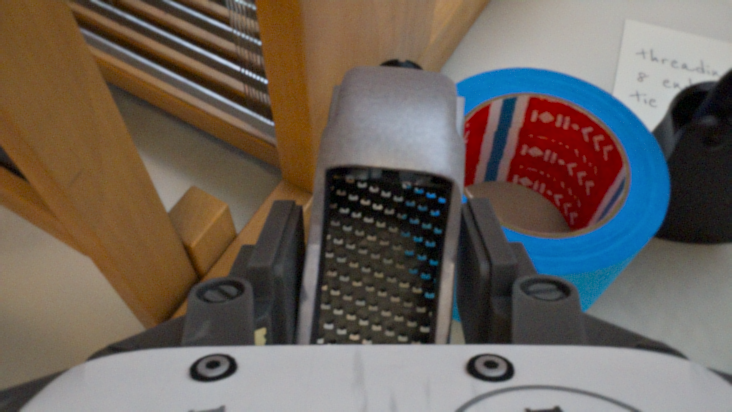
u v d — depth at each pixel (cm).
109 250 21.2
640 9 44.7
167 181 36.3
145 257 23.4
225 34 36.2
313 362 8.7
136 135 38.0
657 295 33.1
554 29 43.5
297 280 15.0
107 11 36.8
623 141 29.0
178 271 26.3
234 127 34.0
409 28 31.1
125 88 37.2
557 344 10.2
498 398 7.7
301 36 21.5
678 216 32.6
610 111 29.9
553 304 11.4
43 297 32.5
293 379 8.2
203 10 38.8
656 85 40.8
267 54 23.3
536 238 26.2
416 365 8.5
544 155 33.7
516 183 36.6
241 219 35.1
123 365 8.8
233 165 37.0
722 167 28.8
